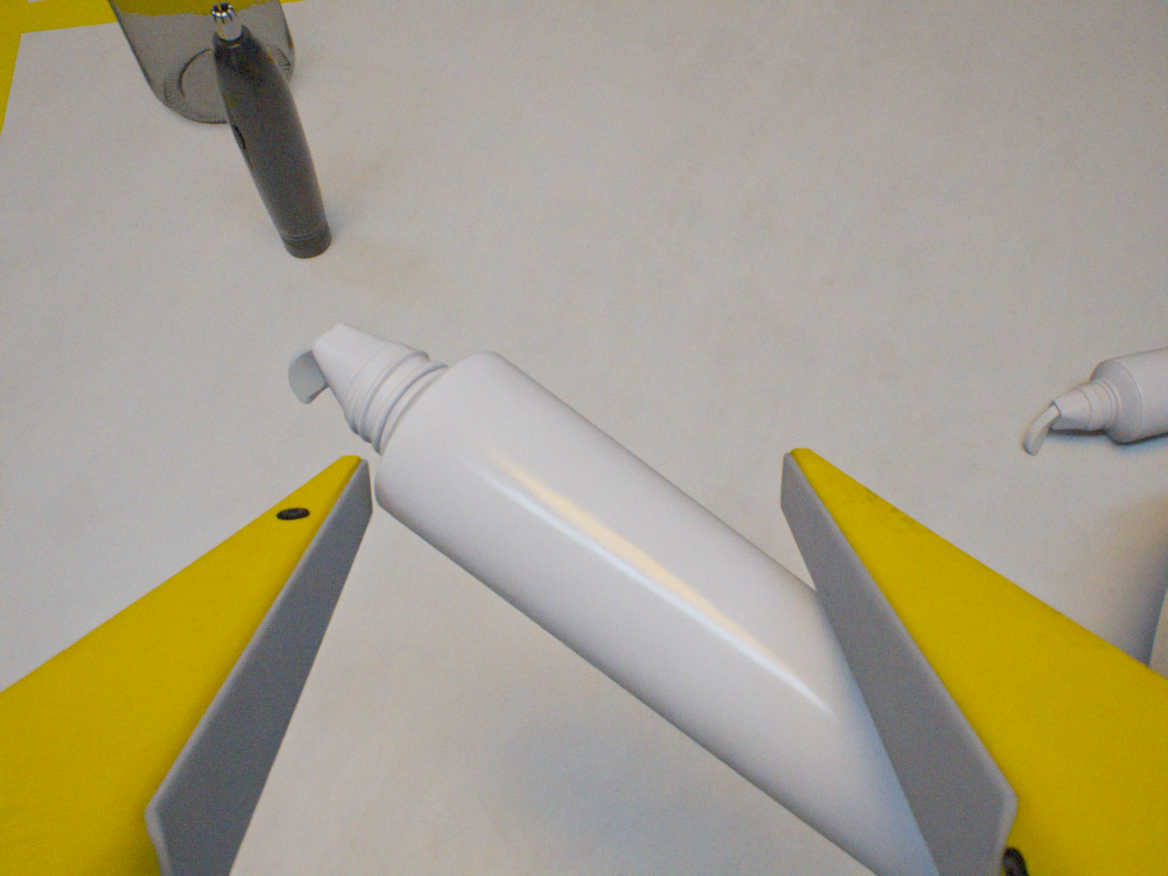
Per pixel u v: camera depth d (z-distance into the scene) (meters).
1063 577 0.376
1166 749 0.084
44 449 0.408
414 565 0.381
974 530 0.386
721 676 0.140
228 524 0.390
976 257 0.456
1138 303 0.442
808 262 0.455
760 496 0.394
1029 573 0.377
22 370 0.429
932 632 0.105
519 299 0.446
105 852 0.076
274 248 0.463
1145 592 0.372
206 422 0.414
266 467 0.403
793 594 0.147
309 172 0.420
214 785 0.092
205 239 0.466
